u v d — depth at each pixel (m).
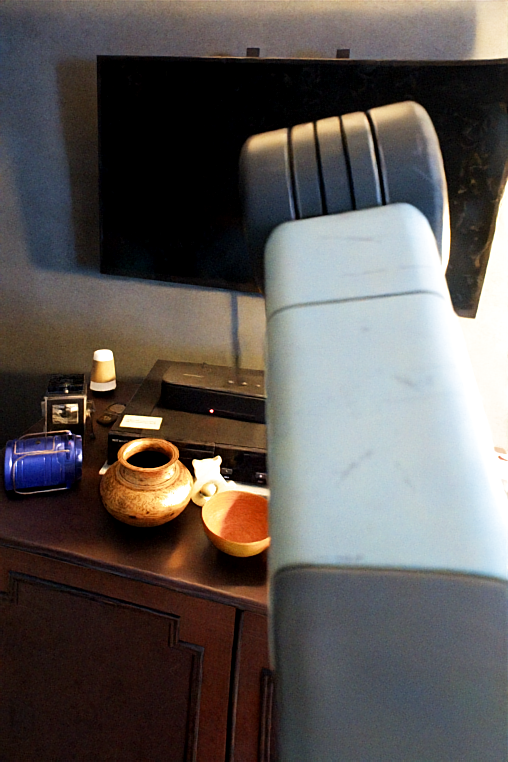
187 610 0.698
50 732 0.794
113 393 1.215
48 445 0.813
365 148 0.216
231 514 0.765
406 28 1.131
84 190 1.404
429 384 0.163
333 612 0.137
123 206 1.284
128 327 1.461
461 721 0.122
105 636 0.743
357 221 0.209
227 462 0.862
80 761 0.787
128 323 1.458
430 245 0.197
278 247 0.215
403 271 0.189
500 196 1.065
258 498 0.765
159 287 1.410
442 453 0.151
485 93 1.020
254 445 0.871
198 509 0.803
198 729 0.730
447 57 1.124
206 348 1.414
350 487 0.153
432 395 0.161
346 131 0.225
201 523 0.770
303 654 0.134
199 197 1.228
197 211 1.239
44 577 0.750
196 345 1.420
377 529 0.145
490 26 1.095
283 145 0.233
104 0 1.281
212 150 1.188
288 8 1.181
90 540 0.716
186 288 1.391
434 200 0.207
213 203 1.223
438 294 0.183
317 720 0.128
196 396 0.965
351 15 1.152
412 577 0.136
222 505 0.765
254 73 1.118
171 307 1.414
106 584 0.724
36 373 1.573
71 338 1.515
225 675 0.704
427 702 0.124
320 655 0.133
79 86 1.345
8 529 0.726
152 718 0.747
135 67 1.179
